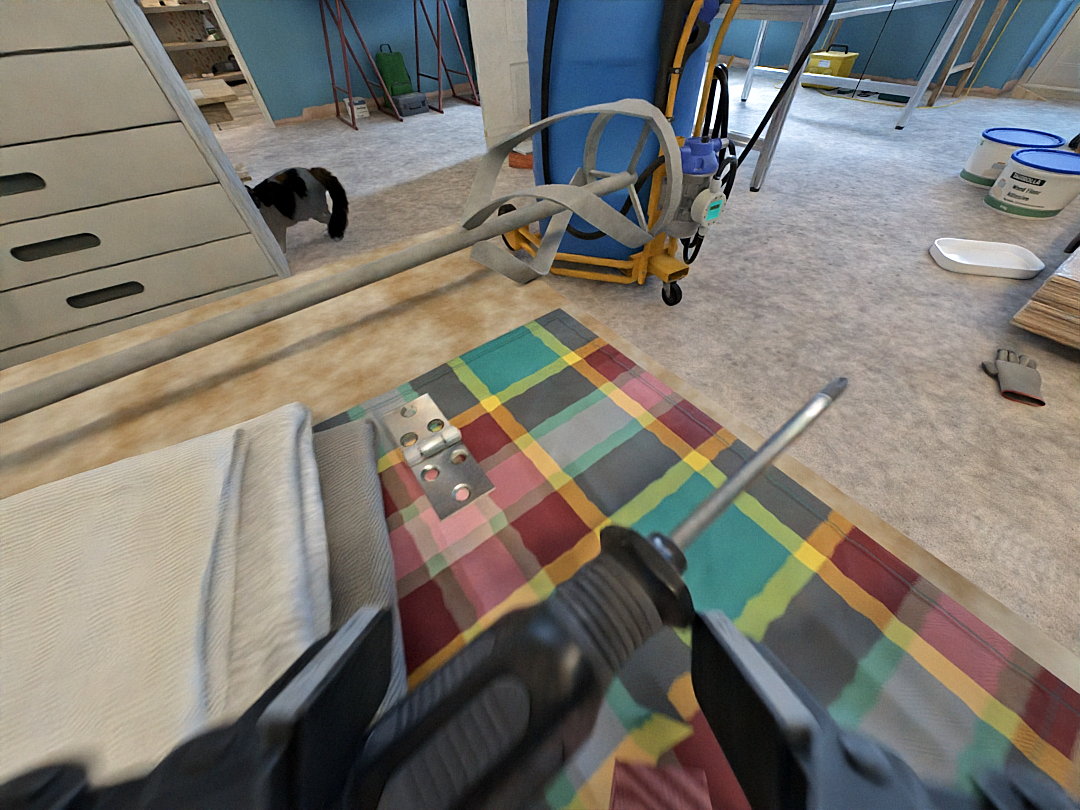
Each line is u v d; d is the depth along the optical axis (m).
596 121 0.353
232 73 4.641
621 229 0.313
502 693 0.076
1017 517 0.803
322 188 1.619
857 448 0.928
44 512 0.180
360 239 1.766
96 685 0.138
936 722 0.146
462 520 0.206
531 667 0.079
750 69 3.140
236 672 0.148
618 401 0.259
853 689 0.153
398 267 0.276
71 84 0.814
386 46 3.308
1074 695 0.150
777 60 4.103
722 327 1.254
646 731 0.145
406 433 0.243
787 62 4.043
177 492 0.182
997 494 0.838
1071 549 0.757
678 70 0.905
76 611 0.153
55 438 0.254
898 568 0.183
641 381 0.271
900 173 2.093
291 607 0.152
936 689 0.152
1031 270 1.348
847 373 1.097
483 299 0.347
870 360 1.130
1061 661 0.158
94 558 0.165
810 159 2.285
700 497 0.210
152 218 1.004
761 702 0.067
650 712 0.144
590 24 0.911
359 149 2.714
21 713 0.133
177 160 0.963
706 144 0.979
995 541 0.772
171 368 0.297
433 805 0.067
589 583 0.095
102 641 0.147
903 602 0.173
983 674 0.155
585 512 0.207
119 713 0.133
